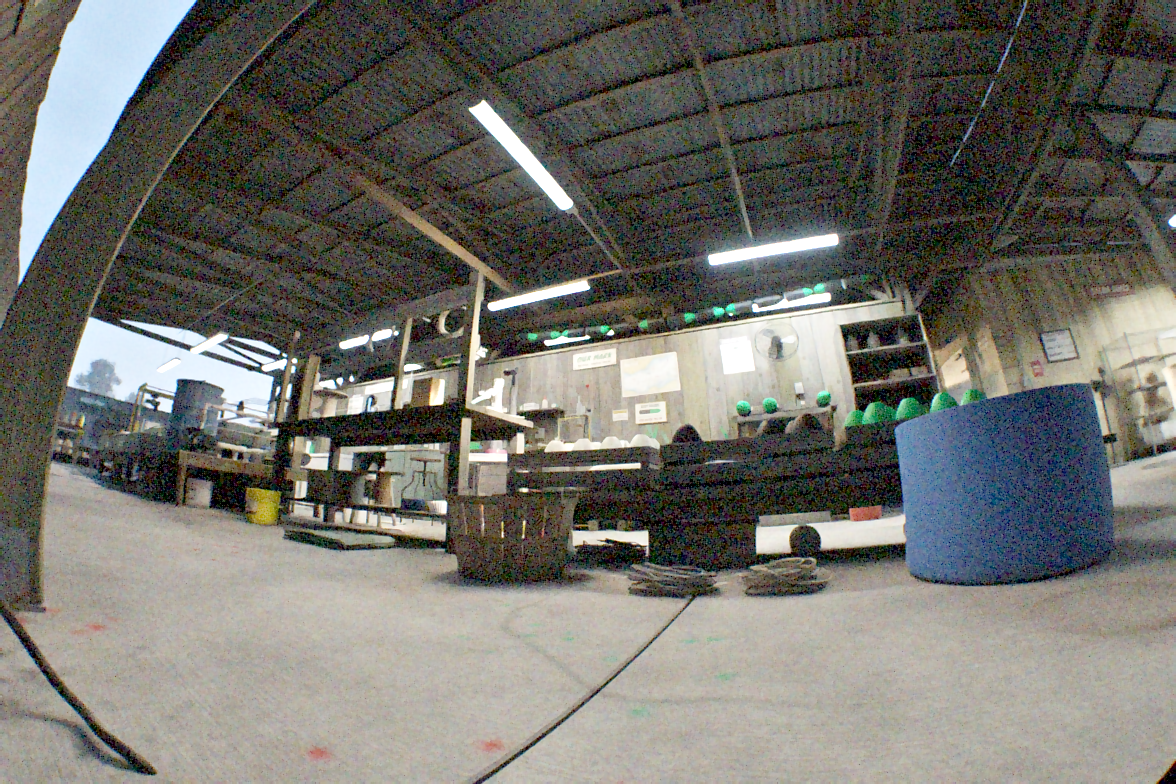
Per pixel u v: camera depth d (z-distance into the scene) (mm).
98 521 1058
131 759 128
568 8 1991
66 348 415
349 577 1096
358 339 5936
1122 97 1221
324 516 3054
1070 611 324
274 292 4728
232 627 511
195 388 3147
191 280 4691
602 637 688
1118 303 2709
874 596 738
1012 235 3422
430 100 2727
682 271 5957
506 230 4959
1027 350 3298
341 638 578
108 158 455
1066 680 186
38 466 349
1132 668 132
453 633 685
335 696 368
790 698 369
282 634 539
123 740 150
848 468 1336
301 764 218
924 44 1901
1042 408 599
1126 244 2662
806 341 3886
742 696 397
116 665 261
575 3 1944
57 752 90
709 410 4119
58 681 149
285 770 203
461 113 2935
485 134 3226
